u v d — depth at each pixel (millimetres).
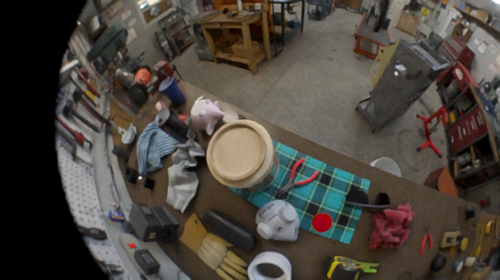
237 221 264
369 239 272
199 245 214
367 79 2036
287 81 1873
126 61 681
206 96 486
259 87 1791
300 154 394
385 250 248
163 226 180
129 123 684
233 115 447
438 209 294
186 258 181
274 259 211
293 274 218
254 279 172
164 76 449
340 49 2455
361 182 359
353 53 2425
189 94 489
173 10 1632
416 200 323
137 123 385
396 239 228
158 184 283
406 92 930
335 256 247
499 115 664
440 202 307
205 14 1435
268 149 274
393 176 369
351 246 264
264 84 1823
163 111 259
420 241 243
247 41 1448
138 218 124
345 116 1632
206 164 352
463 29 1421
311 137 1467
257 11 1315
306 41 2527
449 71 1825
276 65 2052
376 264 219
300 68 2038
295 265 234
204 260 192
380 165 1155
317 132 1501
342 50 2441
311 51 2324
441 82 2133
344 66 2154
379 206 292
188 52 2377
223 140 270
